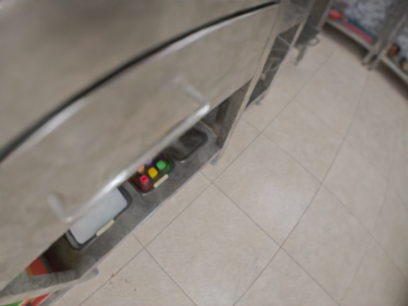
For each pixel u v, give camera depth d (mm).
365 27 1291
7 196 137
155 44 146
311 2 489
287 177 828
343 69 1204
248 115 978
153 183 649
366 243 674
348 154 872
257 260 689
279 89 1066
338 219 734
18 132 111
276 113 985
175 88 214
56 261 547
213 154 692
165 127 265
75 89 124
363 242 678
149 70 164
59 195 193
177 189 641
